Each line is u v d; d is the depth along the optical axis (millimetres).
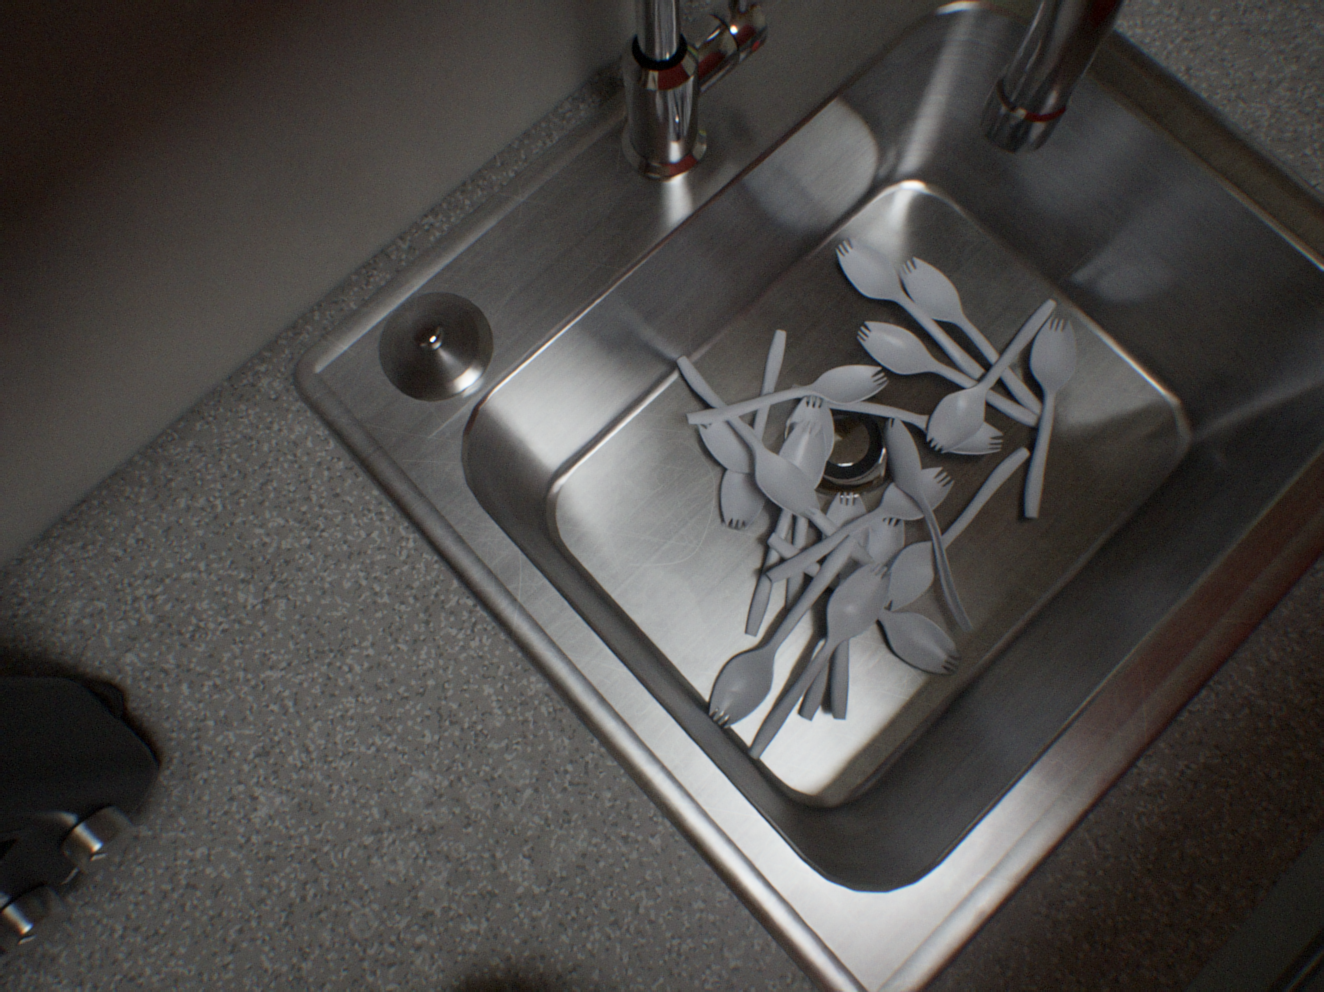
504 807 444
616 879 434
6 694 380
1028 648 579
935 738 578
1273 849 426
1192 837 429
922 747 583
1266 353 564
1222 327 580
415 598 470
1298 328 534
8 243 345
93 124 335
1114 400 658
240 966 430
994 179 650
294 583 474
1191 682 442
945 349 666
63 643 470
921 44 562
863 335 668
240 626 469
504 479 556
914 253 691
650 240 511
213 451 493
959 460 651
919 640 620
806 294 686
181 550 480
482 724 453
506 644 462
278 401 498
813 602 611
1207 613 451
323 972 428
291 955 430
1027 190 632
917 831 476
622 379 616
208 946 433
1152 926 420
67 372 417
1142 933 420
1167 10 539
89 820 384
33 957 434
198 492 487
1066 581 625
